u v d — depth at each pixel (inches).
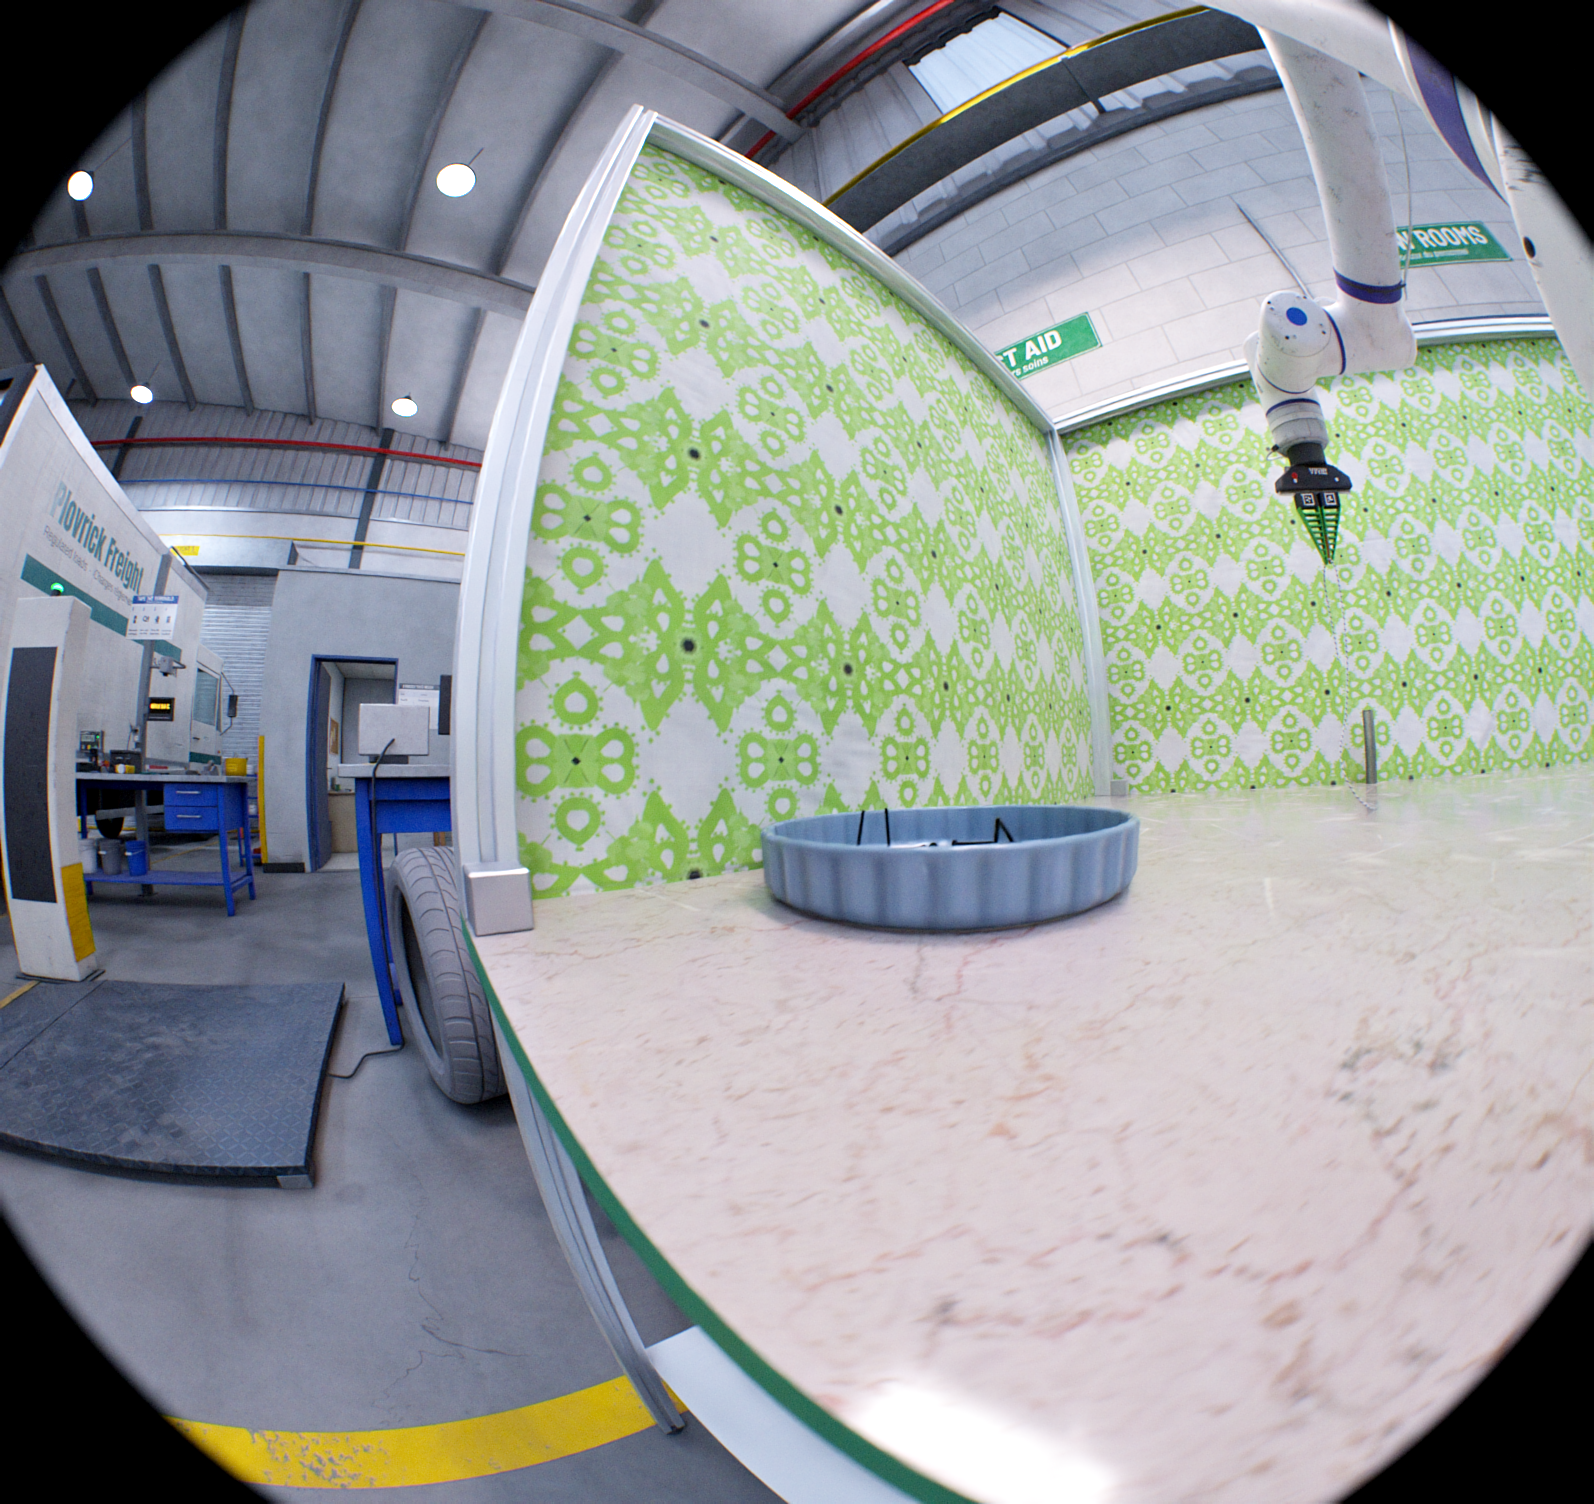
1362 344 10.28
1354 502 25.00
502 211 133.98
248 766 130.25
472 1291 16.04
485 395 269.29
